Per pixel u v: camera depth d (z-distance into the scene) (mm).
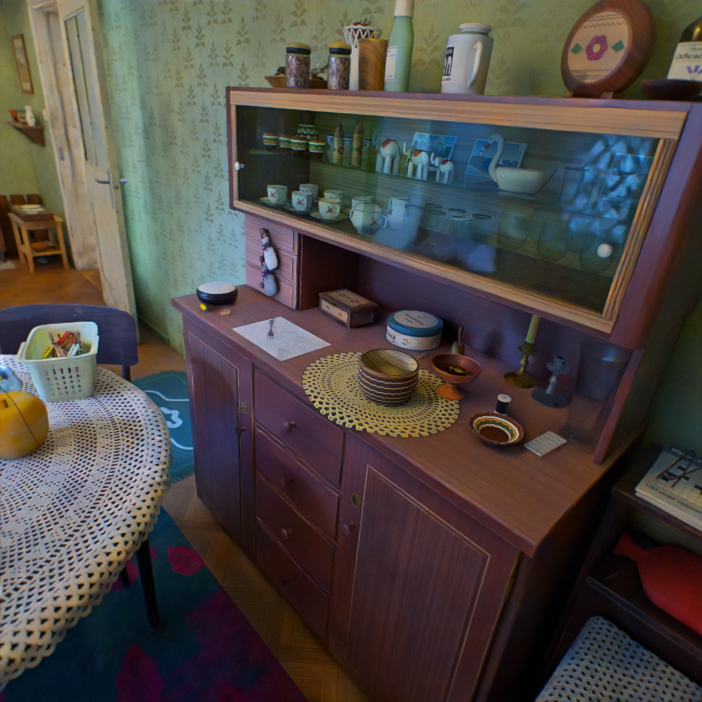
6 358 1411
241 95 1326
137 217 3054
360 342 1332
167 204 2682
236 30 1845
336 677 1386
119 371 2839
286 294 1501
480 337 1329
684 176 648
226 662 1394
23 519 874
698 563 1024
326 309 1477
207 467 1708
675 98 674
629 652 940
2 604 727
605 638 959
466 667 946
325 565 1262
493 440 931
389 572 1050
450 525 878
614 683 884
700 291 914
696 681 917
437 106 891
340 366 1194
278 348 1256
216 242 2379
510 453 926
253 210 1424
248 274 1638
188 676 1352
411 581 1000
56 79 3770
